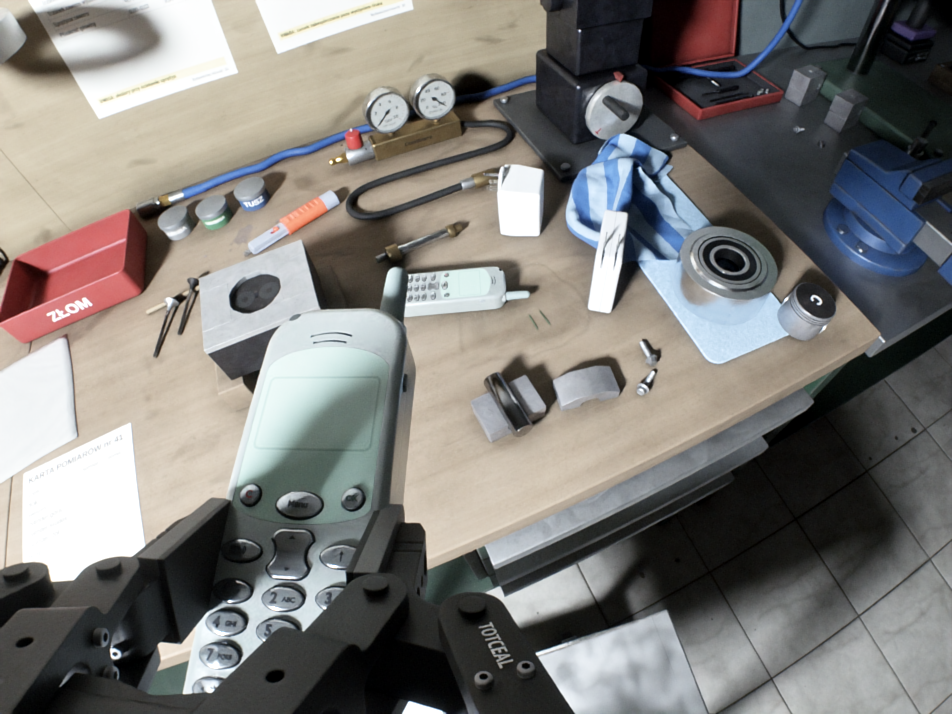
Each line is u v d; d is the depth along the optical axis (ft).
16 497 1.491
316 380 0.482
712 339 1.712
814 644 3.528
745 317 1.704
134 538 1.410
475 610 0.264
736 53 3.326
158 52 1.874
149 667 0.281
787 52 3.316
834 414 4.647
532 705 0.200
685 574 3.942
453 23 2.348
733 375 1.644
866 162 1.979
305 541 0.390
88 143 2.011
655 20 2.790
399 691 0.271
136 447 1.593
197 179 2.414
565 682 1.140
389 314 0.531
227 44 1.985
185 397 1.699
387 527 0.379
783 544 4.004
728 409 1.575
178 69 1.968
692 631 3.686
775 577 3.858
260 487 0.426
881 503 4.111
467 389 1.667
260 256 1.628
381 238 2.087
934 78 3.071
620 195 1.913
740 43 3.263
